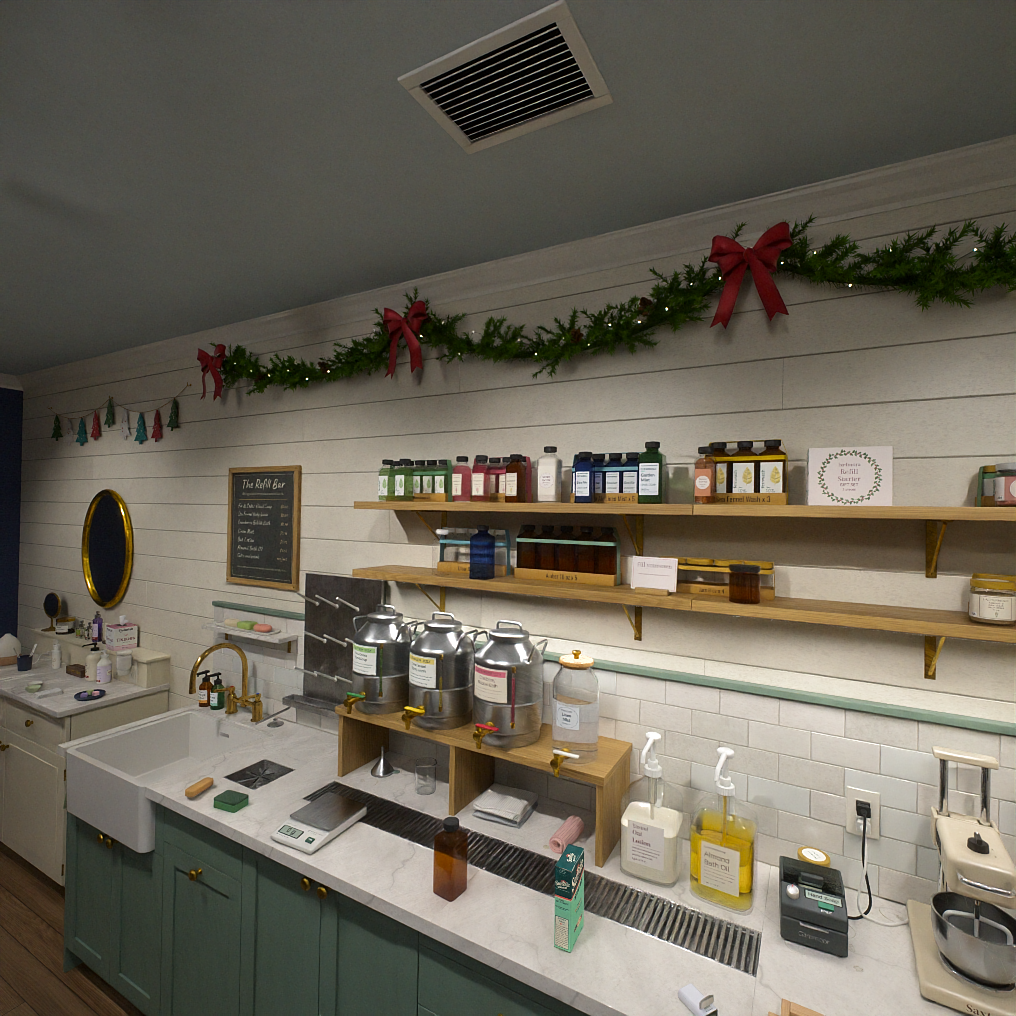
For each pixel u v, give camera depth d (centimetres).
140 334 279.7
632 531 171.1
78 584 341.8
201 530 280.3
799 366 149.2
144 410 308.1
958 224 133.0
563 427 183.0
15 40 103.0
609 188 146.7
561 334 173.6
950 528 132.9
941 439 134.0
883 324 140.1
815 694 144.2
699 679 157.0
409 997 133.2
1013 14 94.1
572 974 112.3
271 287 216.8
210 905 173.1
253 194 152.4
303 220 165.8
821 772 143.0
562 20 95.8
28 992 207.6
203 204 157.9
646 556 168.8
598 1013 106.2
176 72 109.9
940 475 134.0
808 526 147.6
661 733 163.2
